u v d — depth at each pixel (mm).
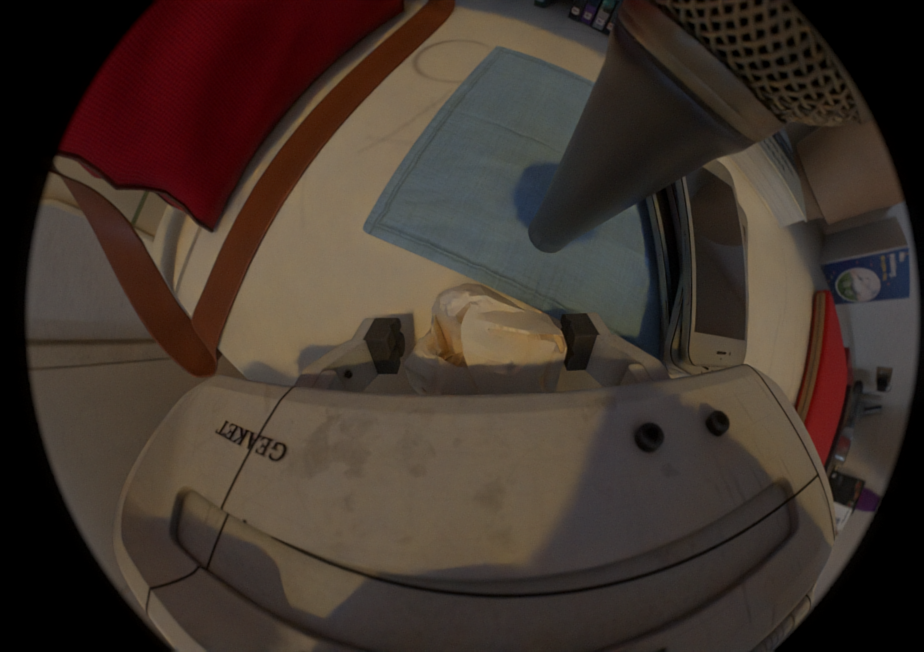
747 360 138
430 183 133
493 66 139
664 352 107
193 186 85
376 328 93
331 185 132
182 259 121
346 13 86
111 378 125
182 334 131
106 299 111
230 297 125
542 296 132
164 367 257
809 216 140
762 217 146
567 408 50
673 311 108
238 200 129
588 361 92
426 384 101
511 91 138
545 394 55
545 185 135
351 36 112
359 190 132
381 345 89
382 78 135
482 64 138
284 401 52
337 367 78
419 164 133
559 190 79
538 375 84
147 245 119
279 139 132
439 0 136
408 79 137
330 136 132
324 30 87
